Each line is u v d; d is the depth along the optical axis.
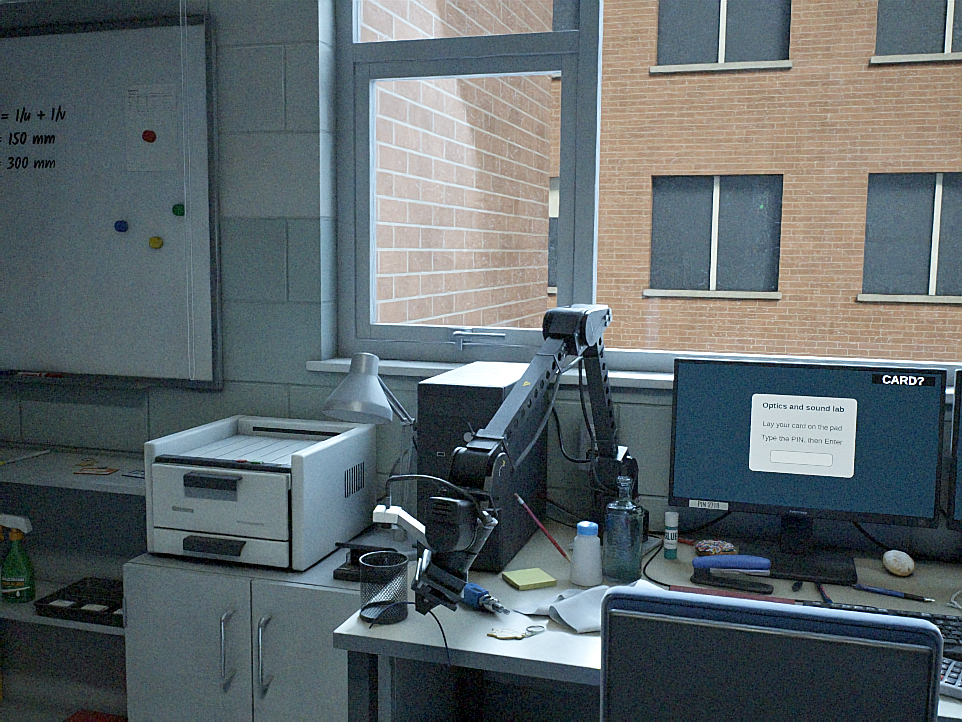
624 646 1.287
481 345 2.309
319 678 1.882
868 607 1.627
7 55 2.489
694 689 1.269
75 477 2.311
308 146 2.288
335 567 1.984
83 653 2.624
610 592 1.314
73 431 2.577
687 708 1.277
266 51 2.293
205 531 1.975
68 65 2.438
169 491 1.990
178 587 1.956
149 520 2.031
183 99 2.352
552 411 2.181
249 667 1.926
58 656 2.651
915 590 1.770
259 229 2.349
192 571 1.957
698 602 1.277
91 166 2.450
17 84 2.489
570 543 1.987
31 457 2.523
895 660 1.184
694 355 2.163
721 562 1.770
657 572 1.854
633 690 1.295
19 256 2.545
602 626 1.324
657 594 1.296
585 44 2.161
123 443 2.534
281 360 2.370
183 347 2.427
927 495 1.806
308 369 2.323
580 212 2.204
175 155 2.374
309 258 2.318
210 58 2.314
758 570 1.751
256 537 1.942
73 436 2.578
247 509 1.940
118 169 2.428
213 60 2.316
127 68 2.389
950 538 1.963
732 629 1.239
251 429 2.307
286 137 2.302
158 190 2.400
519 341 2.286
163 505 1.998
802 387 1.864
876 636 1.211
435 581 1.382
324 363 2.309
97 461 2.466
